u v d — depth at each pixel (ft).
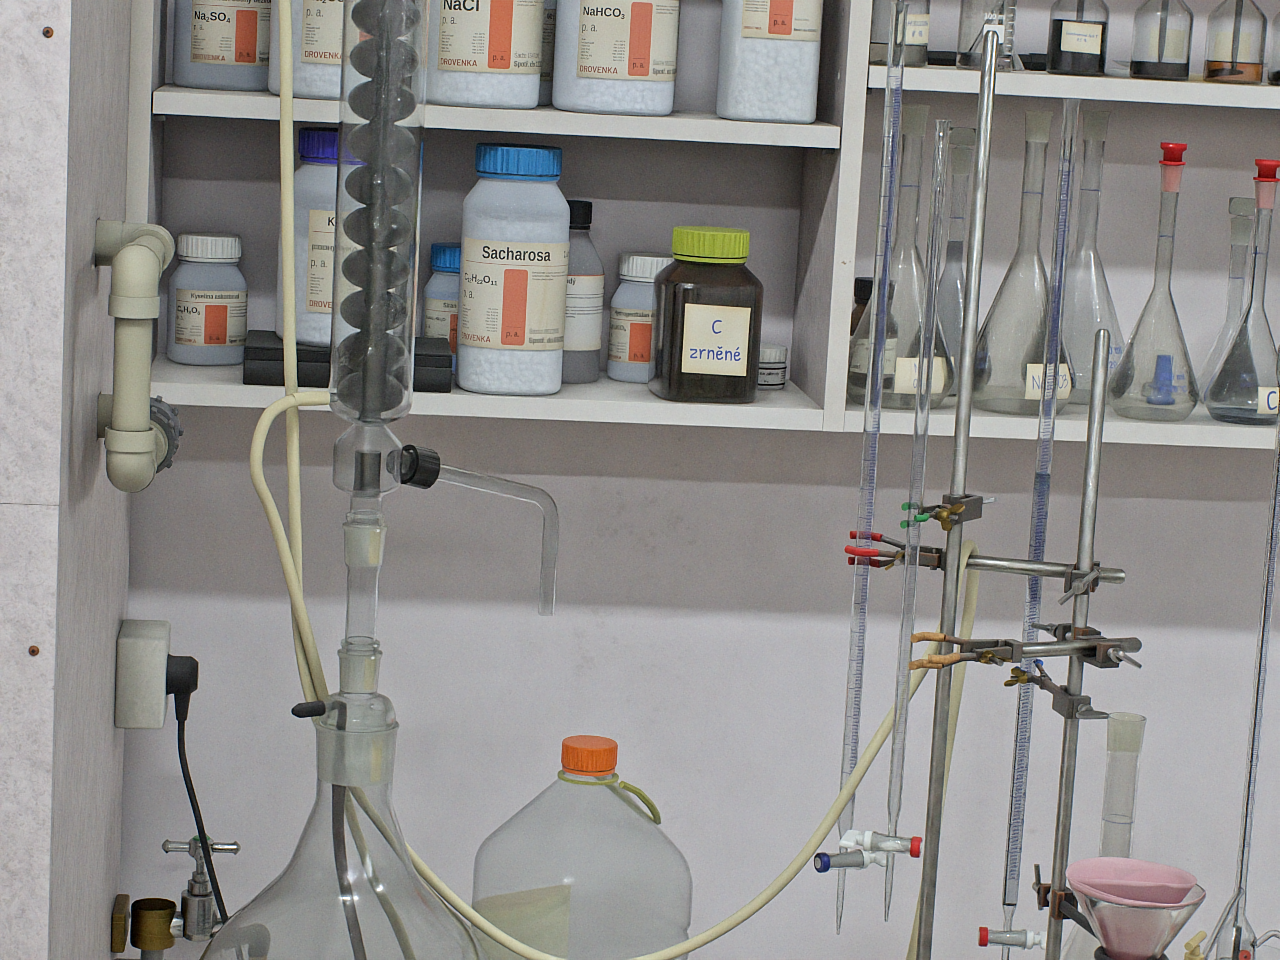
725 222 8.842
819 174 8.529
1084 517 7.504
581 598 8.989
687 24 8.734
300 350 8.152
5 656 6.367
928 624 9.108
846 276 8.239
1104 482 9.088
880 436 8.996
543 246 8.166
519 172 8.147
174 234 8.690
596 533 8.960
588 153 8.769
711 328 8.248
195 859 8.558
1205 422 8.484
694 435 8.940
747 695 9.090
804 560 9.037
